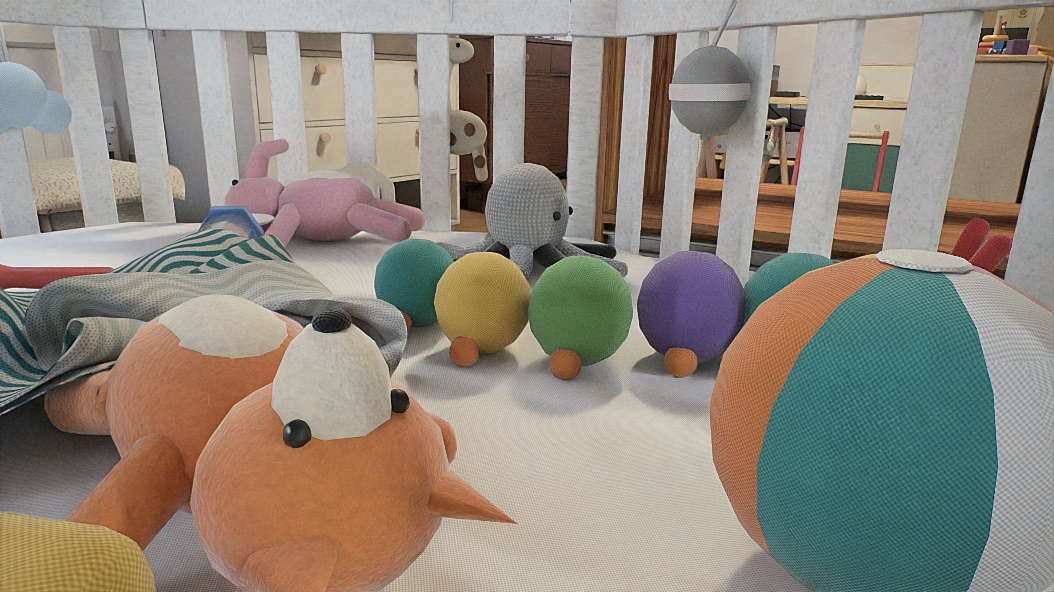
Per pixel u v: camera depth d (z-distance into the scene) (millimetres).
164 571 220
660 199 1194
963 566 164
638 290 527
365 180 766
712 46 541
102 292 332
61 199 1627
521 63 719
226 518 171
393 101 2492
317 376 173
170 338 228
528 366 385
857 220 1044
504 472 280
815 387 176
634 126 696
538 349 411
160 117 767
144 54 743
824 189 500
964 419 160
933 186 428
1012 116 1869
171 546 232
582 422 320
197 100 2204
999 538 160
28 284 469
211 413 210
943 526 161
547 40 3416
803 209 519
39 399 336
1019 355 165
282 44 730
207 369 216
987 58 1868
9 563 110
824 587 188
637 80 683
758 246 992
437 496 189
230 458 175
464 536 241
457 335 380
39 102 677
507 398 344
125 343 299
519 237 547
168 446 209
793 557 189
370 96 739
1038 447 158
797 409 178
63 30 708
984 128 1910
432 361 389
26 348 323
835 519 172
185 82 2218
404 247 421
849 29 468
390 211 671
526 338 428
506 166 751
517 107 732
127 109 2311
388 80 2455
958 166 1964
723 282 365
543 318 363
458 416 326
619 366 388
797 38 3284
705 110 535
